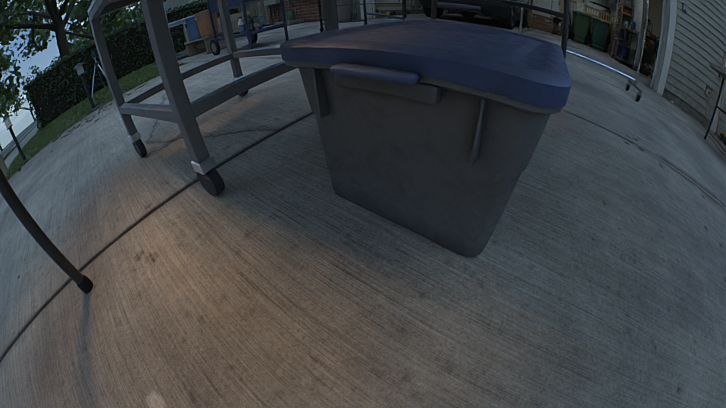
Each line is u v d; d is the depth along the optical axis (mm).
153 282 388
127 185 640
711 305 162
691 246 285
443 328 312
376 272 386
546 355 256
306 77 352
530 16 6358
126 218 525
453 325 313
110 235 485
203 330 327
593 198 453
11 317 274
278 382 276
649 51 2611
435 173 327
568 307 296
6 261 420
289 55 311
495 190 283
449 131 271
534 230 411
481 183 289
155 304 356
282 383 275
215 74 1607
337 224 463
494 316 312
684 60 1076
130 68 4597
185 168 660
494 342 286
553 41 3433
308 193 531
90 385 232
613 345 231
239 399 257
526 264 364
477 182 292
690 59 972
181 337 316
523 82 169
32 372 202
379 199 435
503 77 177
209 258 424
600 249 356
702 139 803
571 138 652
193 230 478
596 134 680
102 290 371
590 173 519
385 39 286
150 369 274
